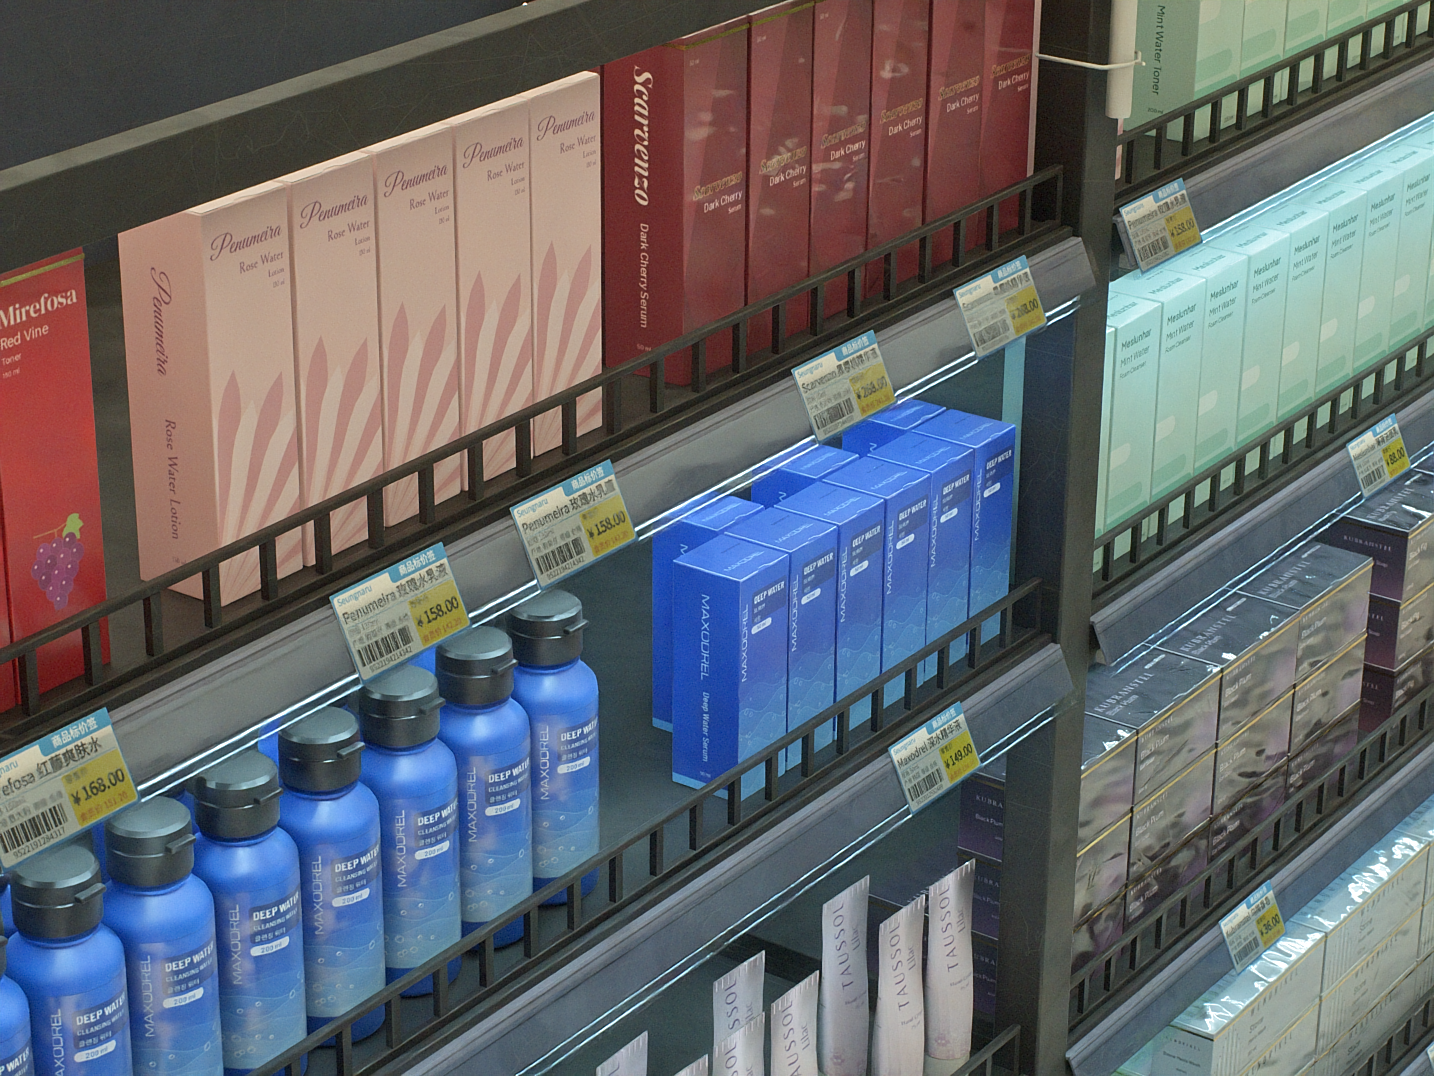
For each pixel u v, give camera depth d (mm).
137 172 1228
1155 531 2052
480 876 1572
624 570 1996
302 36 1848
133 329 1343
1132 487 2012
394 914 1531
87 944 1360
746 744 1721
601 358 1623
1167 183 1901
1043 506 1895
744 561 1701
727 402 1586
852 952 1967
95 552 1296
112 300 1703
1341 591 2314
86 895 1345
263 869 1432
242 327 1334
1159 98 1971
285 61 1842
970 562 1873
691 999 2111
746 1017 1887
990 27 1750
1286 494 2124
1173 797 2167
